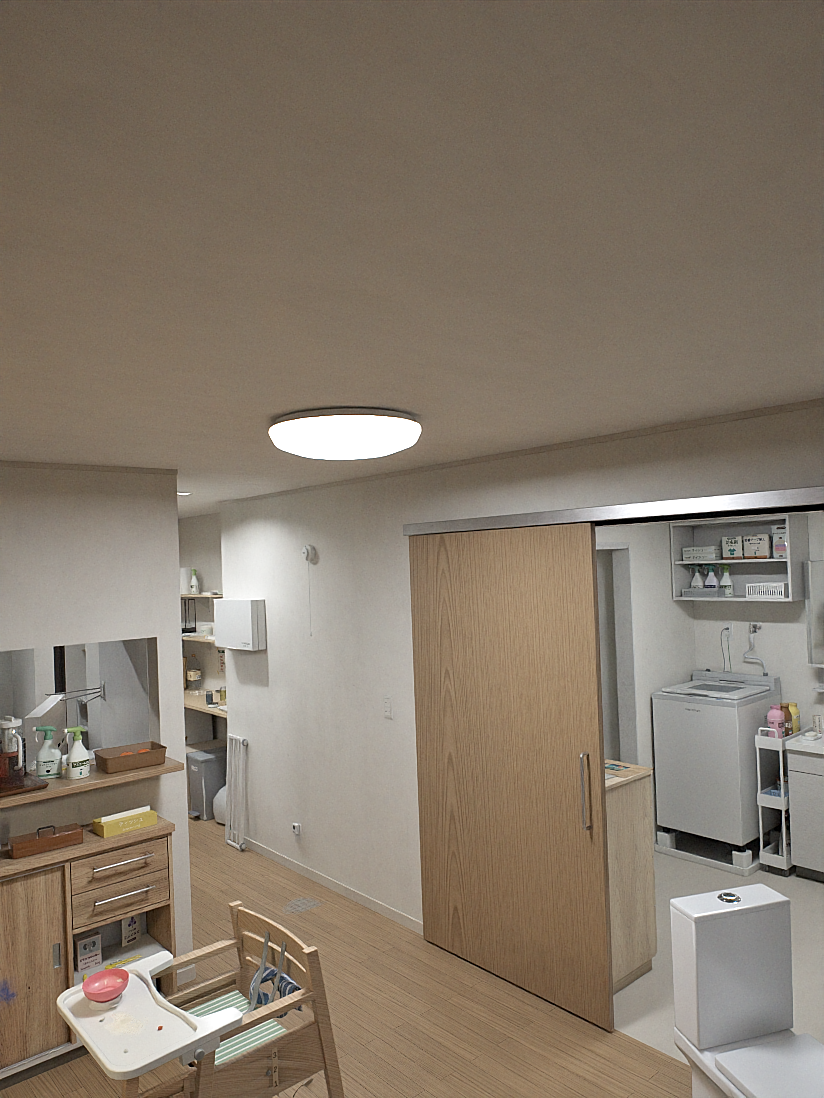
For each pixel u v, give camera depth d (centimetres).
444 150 91.3
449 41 71.9
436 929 389.6
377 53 73.3
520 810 346.7
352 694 446.5
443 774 383.9
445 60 74.7
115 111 80.9
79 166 91.6
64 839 310.2
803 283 141.6
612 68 76.8
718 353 190.1
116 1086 291.2
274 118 83.4
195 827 585.4
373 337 166.3
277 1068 215.9
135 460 335.8
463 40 71.9
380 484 424.2
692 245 122.3
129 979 231.0
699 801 482.3
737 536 511.9
